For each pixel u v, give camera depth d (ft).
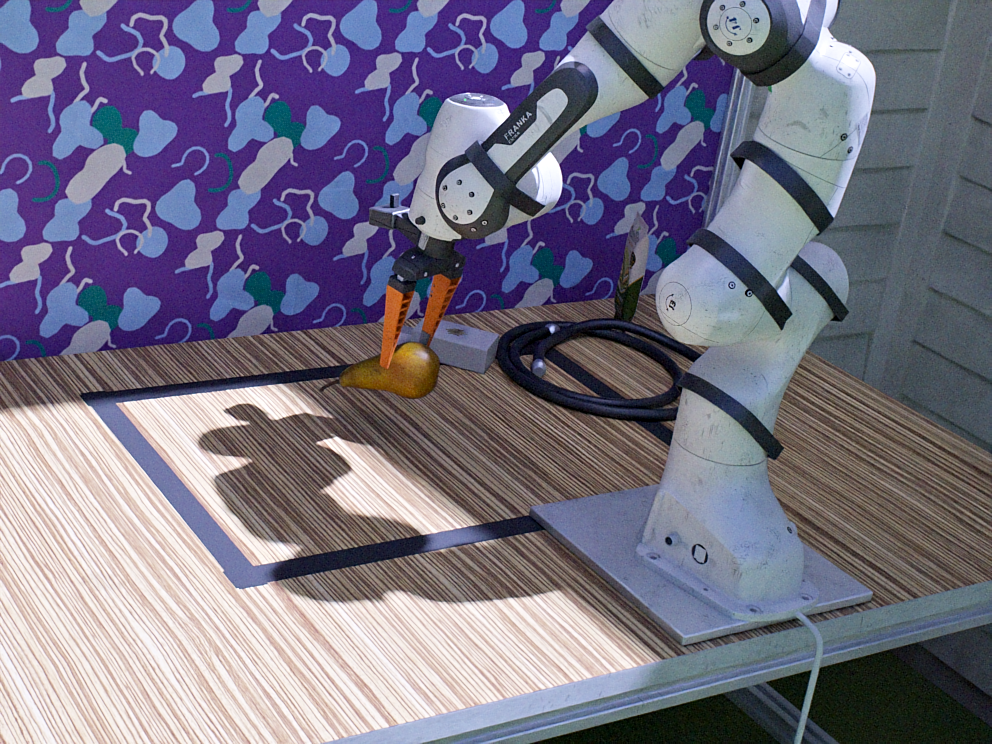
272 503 6.472
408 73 7.946
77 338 7.560
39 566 5.846
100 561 5.924
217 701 5.224
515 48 8.204
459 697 5.396
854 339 10.604
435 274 6.886
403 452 7.023
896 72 9.945
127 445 6.788
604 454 7.232
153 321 7.725
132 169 7.404
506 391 7.746
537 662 5.641
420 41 7.917
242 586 5.875
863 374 10.711
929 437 7.814
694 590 6.092
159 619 5.620
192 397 7.290
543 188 6.453
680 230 9.175
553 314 8.759
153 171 7.458
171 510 6.329
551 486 6.886
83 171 7.290
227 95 7.510
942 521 7.001
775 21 5.470
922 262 10.445
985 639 10.197
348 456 6.928
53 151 7.189
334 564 6.092
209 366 7.622
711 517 6.113
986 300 10.051
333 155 7.897
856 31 9.655
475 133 6.564
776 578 6.041
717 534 6.081
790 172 5.705
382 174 8.073
